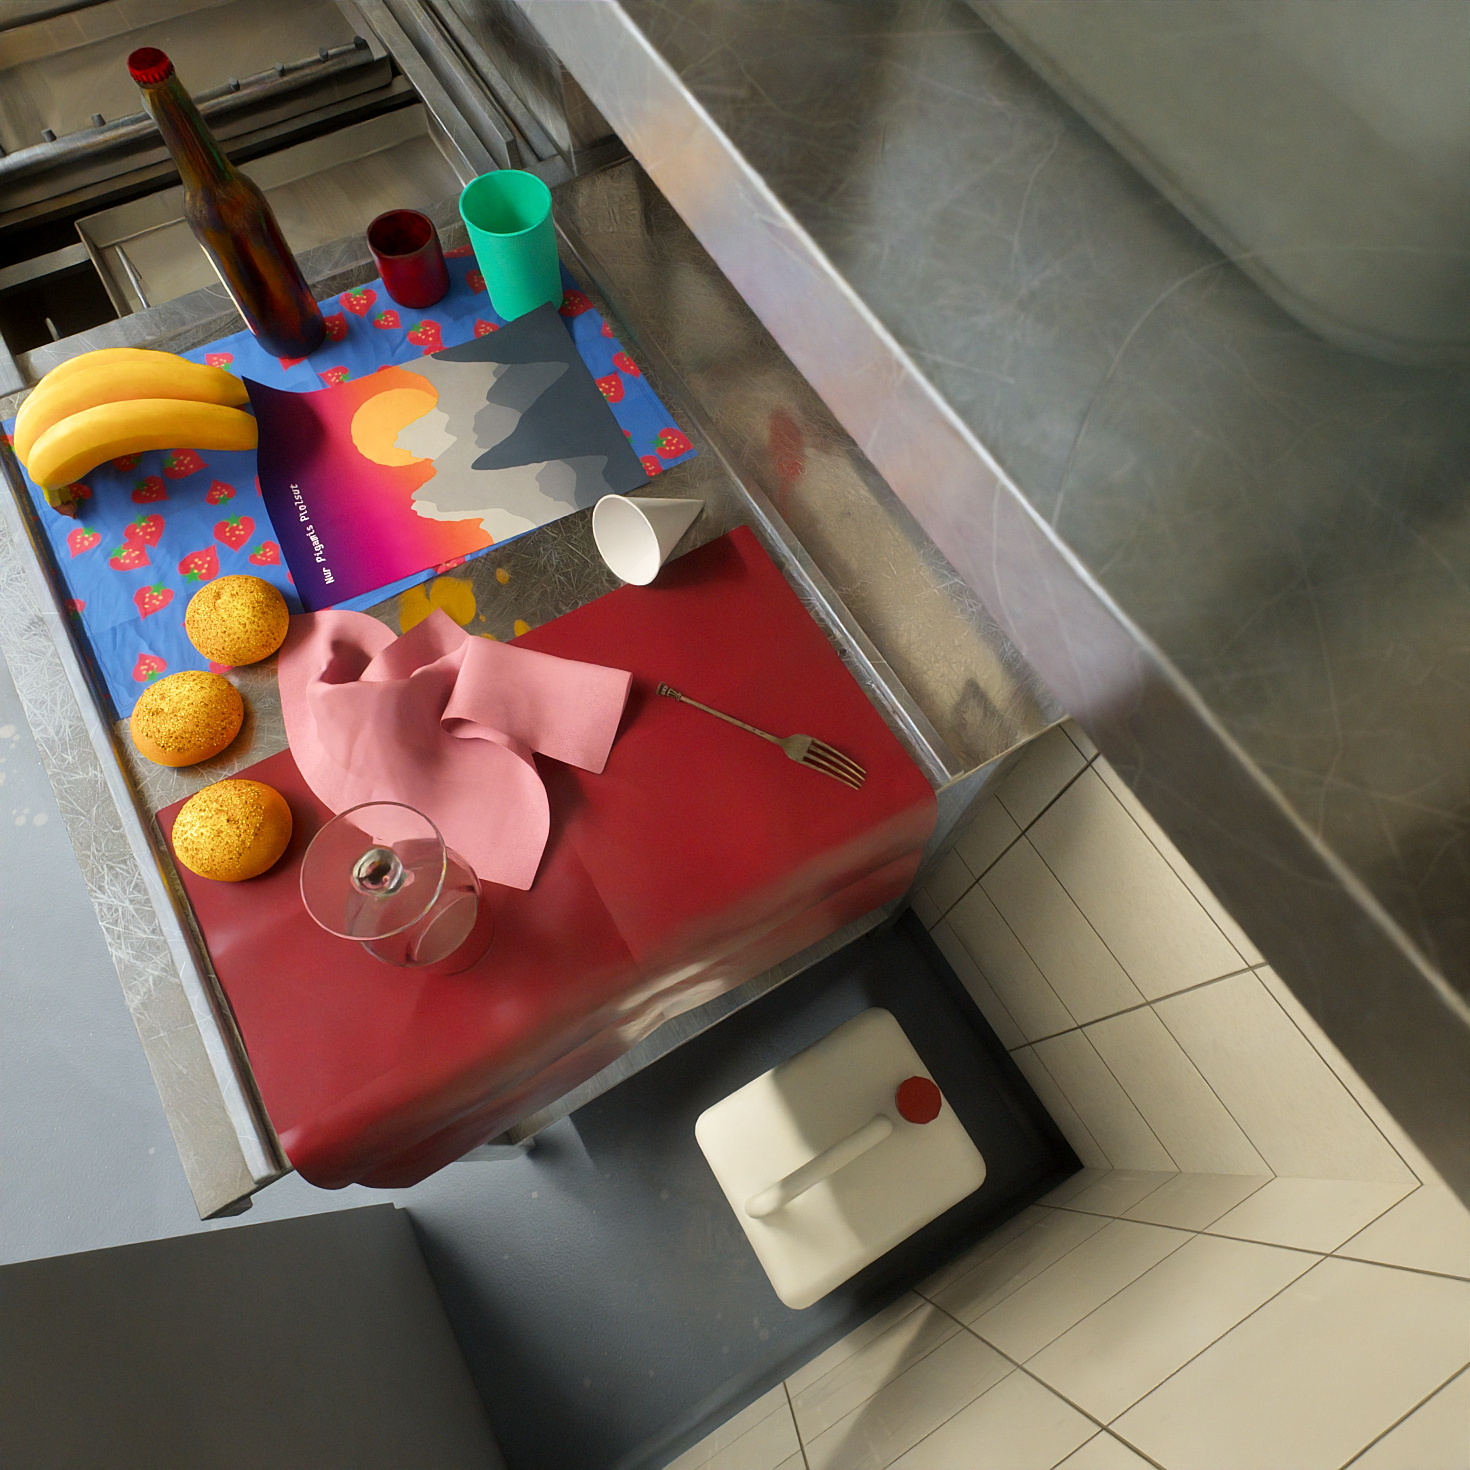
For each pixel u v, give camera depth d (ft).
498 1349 4.472
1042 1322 2.990
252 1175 2.012
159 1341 2.469
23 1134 4.799
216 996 2.184
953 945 4.664
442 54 3.258
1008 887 3.728
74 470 2.463
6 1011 5.016
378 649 2.515
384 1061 2.118
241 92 3.536
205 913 2.252
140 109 3.854
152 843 2.284
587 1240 4.641
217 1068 2.090
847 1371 3.742
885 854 2.439
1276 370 0.533
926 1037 5.012
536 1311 4.529
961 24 0.641
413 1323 4.059
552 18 0.741
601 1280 4.579
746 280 0.658
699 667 2.510
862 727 2.451
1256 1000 2.610
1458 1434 1.530
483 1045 2.139
